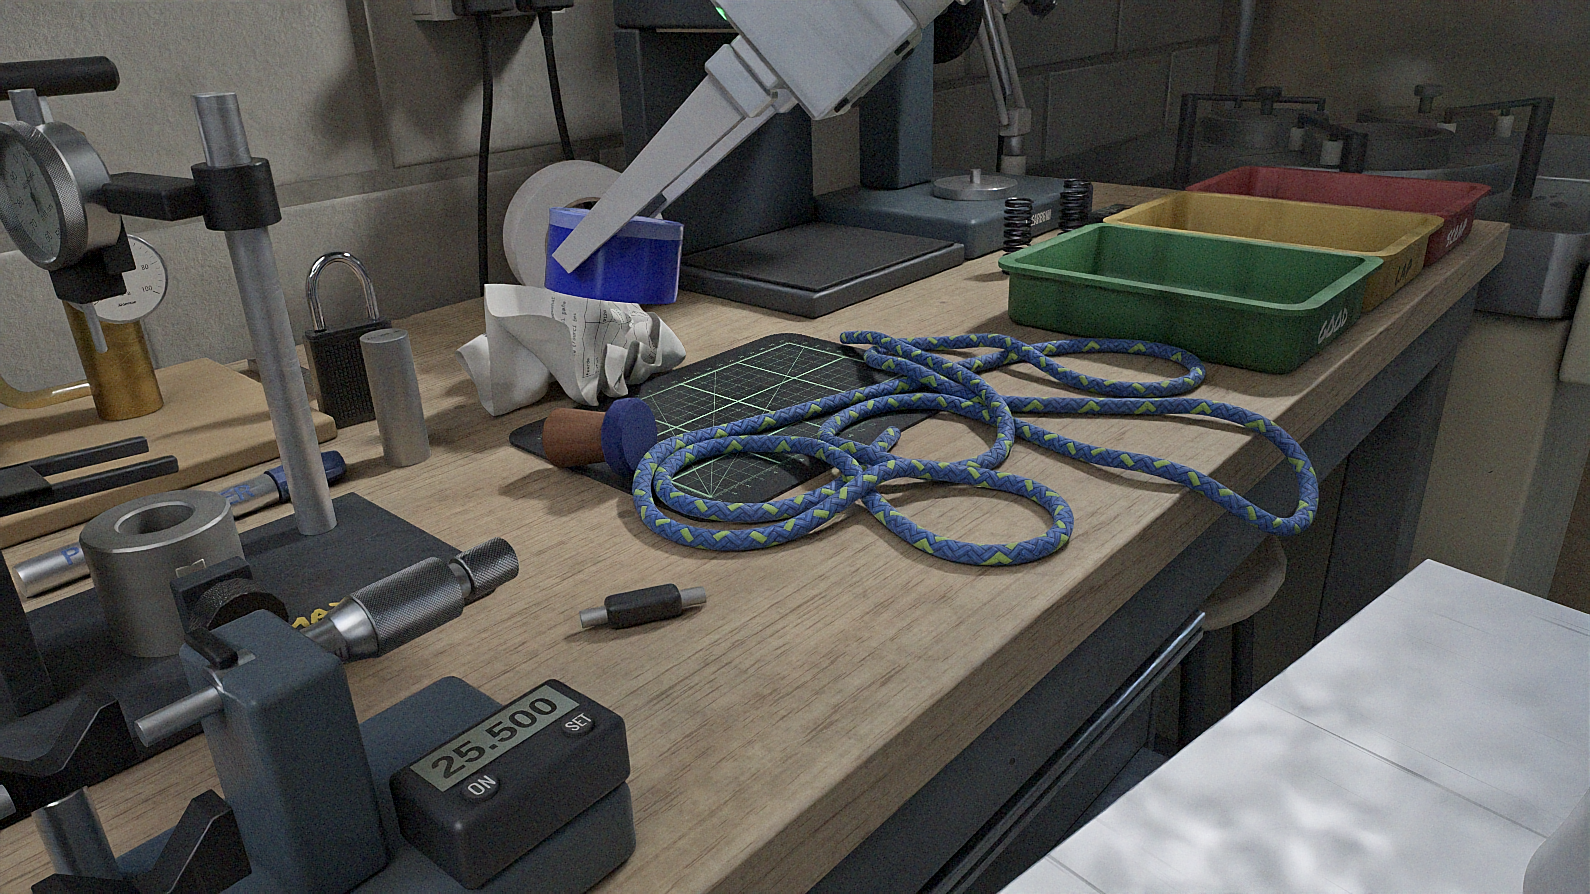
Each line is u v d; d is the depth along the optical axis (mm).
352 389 627
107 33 673
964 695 394
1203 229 952
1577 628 515
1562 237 1016
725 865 310
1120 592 486
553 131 931
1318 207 883
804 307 796
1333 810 411
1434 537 1200
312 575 449
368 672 404
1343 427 764
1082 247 830
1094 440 577
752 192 954
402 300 865
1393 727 454
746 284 830
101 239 435
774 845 324
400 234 850
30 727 361
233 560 384
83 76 567
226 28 722
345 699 254
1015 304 758
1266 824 406
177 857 219
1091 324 723
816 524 484
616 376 653
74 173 418
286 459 467
